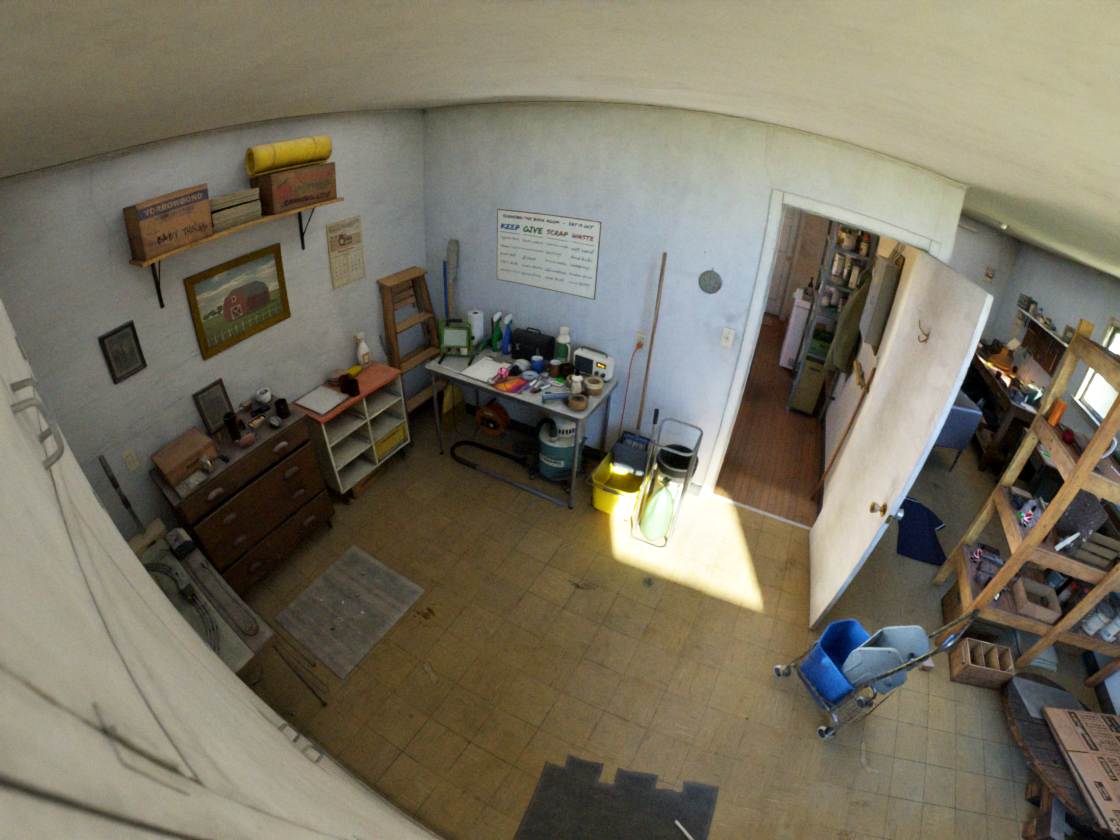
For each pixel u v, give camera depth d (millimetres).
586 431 3435
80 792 58
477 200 2887
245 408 2240
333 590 2361
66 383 1231
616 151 2328
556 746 1775
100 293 1289
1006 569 1640
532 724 1863
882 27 340
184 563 1560
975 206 2358
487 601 2440
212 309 1899
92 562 281
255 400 2356
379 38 661
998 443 3376
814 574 2542
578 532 2914
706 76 1012
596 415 3321
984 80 348
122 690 146
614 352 3003
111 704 120
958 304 1377
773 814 1430
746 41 590
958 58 326
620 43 769
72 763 65
